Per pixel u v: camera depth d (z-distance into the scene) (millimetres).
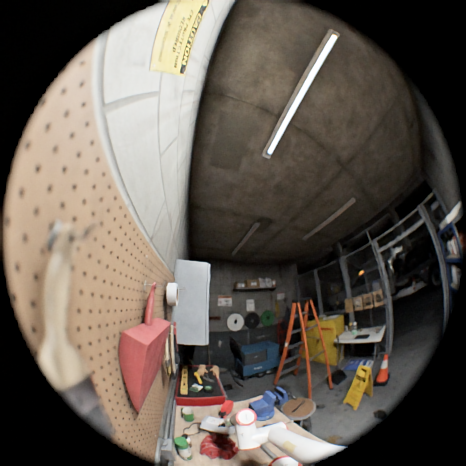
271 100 530
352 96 275
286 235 2181
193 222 1795
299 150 850
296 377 1272
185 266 945
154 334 203
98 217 108
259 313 2874
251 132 763
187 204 1239
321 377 974
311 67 226
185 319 752
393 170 592
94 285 97
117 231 163
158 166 332
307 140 754
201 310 822
